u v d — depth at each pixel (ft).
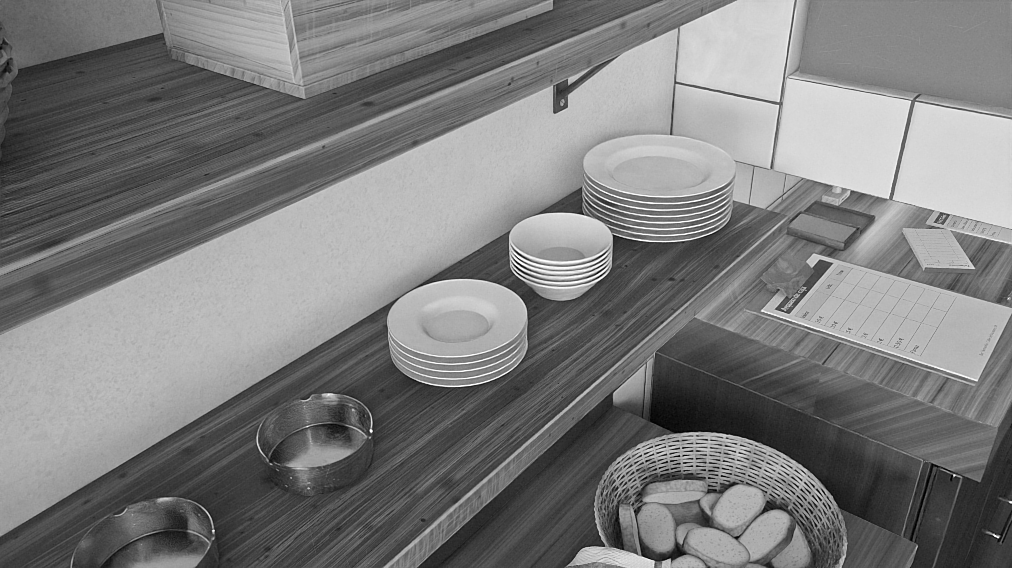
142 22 1.919
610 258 2.764
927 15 3.203
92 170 1.318
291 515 2.058
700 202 3.003
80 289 1.160
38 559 1.971
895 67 3.345
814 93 3.505
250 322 2.416
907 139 3.356
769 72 3.585
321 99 1.562
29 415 2.002
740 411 4.438
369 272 2.726
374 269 2.740
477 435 2.277
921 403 3.789
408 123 1.539
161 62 1.765
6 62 1.291
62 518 2.073
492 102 1.703
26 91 1.629
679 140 3.338
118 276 1.196
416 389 2.446
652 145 3.323
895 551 3.518
